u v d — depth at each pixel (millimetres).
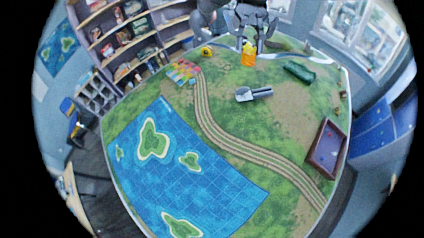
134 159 328
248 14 199
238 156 363
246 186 291
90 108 947
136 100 520
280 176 303
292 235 129
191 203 252
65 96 555
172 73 611
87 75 767
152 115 463
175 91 551
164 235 141
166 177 304
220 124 442
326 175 244
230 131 423
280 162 336
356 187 418
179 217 210
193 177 313
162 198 249
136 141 379
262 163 341
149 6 1029
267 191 272
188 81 591
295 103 489
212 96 527
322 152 320
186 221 202
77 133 667
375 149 351
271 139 394
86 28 562
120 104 503
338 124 391
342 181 659
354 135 873
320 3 842
